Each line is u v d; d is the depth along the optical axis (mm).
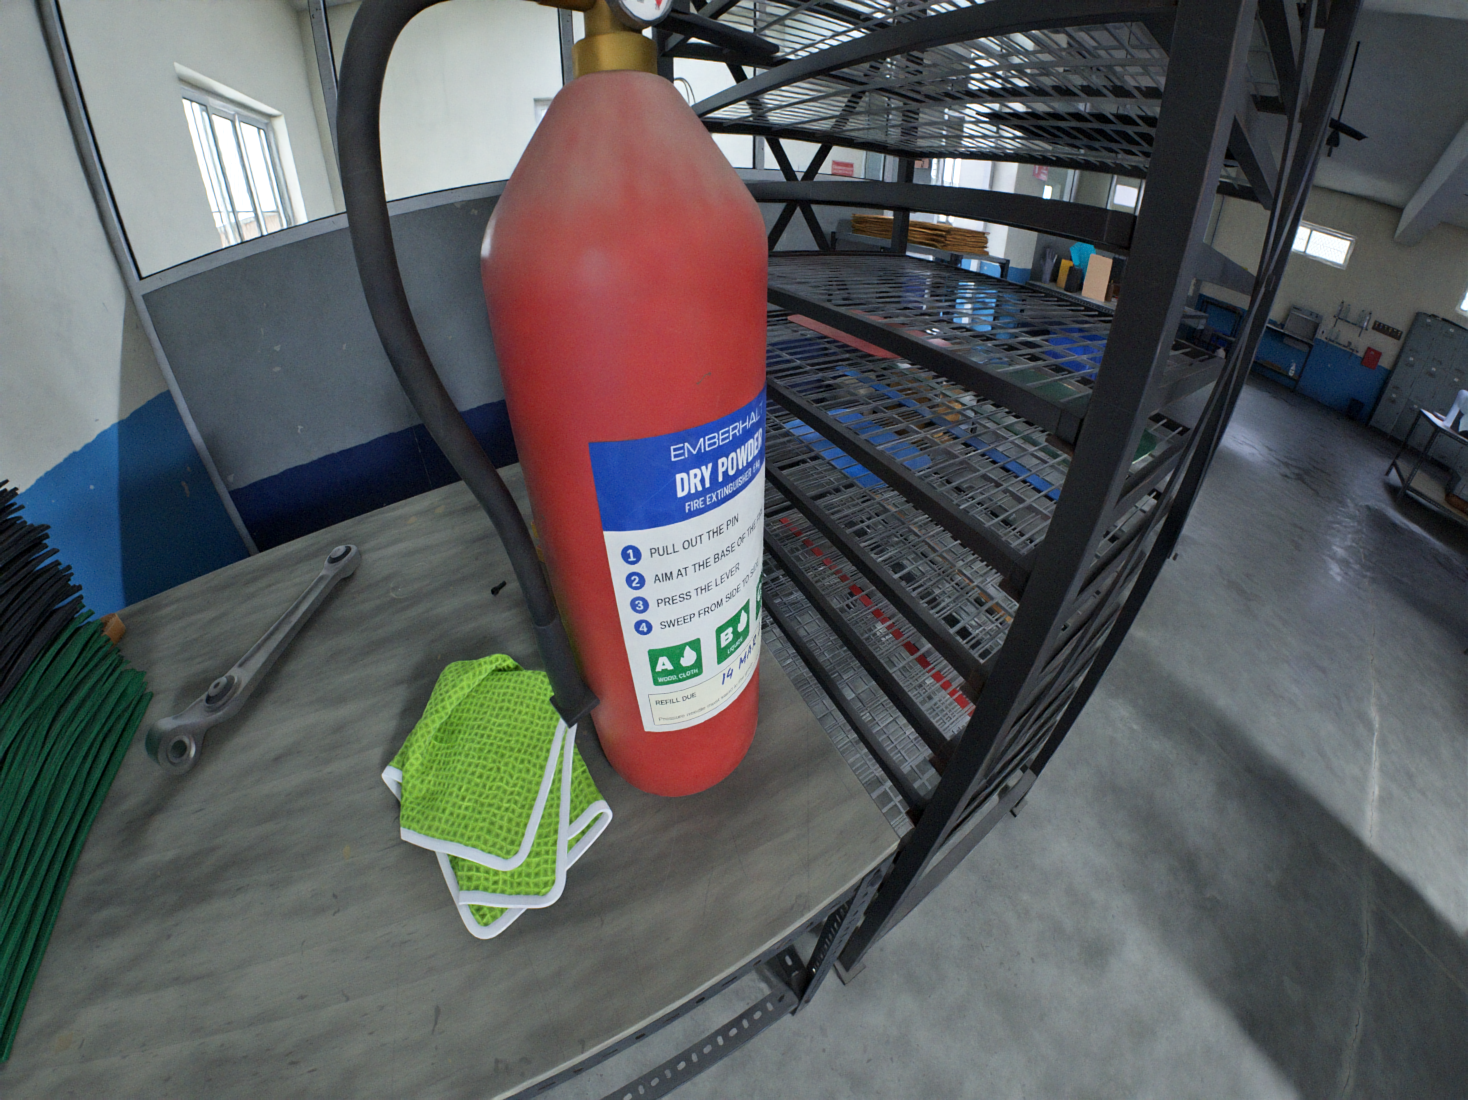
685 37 524
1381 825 786
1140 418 206
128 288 913
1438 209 2107
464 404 1883
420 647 469
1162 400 323
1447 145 1726
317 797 322
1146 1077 578
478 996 238
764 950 288
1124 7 146
